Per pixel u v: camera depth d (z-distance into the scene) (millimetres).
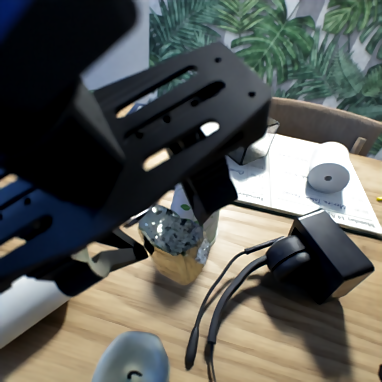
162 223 175
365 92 1316
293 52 1266
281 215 400
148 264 307
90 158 78
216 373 236
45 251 82
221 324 268
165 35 1344
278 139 562
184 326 262
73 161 76
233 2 1184
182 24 1292
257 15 1197
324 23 1161
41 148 67
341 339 275
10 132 55
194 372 234
